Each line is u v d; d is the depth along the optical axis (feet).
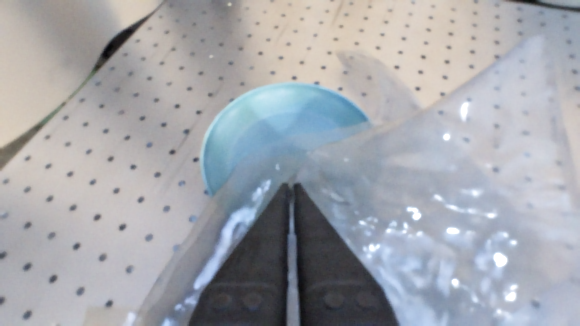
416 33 1.086
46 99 0.913
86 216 0.754
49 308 0.646
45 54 0.866
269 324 0.188
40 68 0.866
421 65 0.999
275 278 0.235
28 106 0.878
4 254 0.722
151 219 0.745
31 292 0.664
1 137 0.861
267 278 0.230
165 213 0.752
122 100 0.958
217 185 0.733
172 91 0.972
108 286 0.665
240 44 1.085
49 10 0.857
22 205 0.776
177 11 1.204
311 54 1.045
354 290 0.212
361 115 0.801
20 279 0.679
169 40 1.109
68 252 0.708
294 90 0.871
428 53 1.029
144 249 0.706
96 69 2.546
